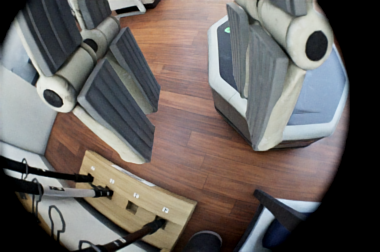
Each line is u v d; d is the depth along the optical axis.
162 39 0.877
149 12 1.046
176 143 0.631
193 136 0.620
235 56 0.074
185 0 0.977
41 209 0.354
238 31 0.055
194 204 0.469
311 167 0.399
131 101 0.066
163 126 0.677
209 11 0.856
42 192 0.280
